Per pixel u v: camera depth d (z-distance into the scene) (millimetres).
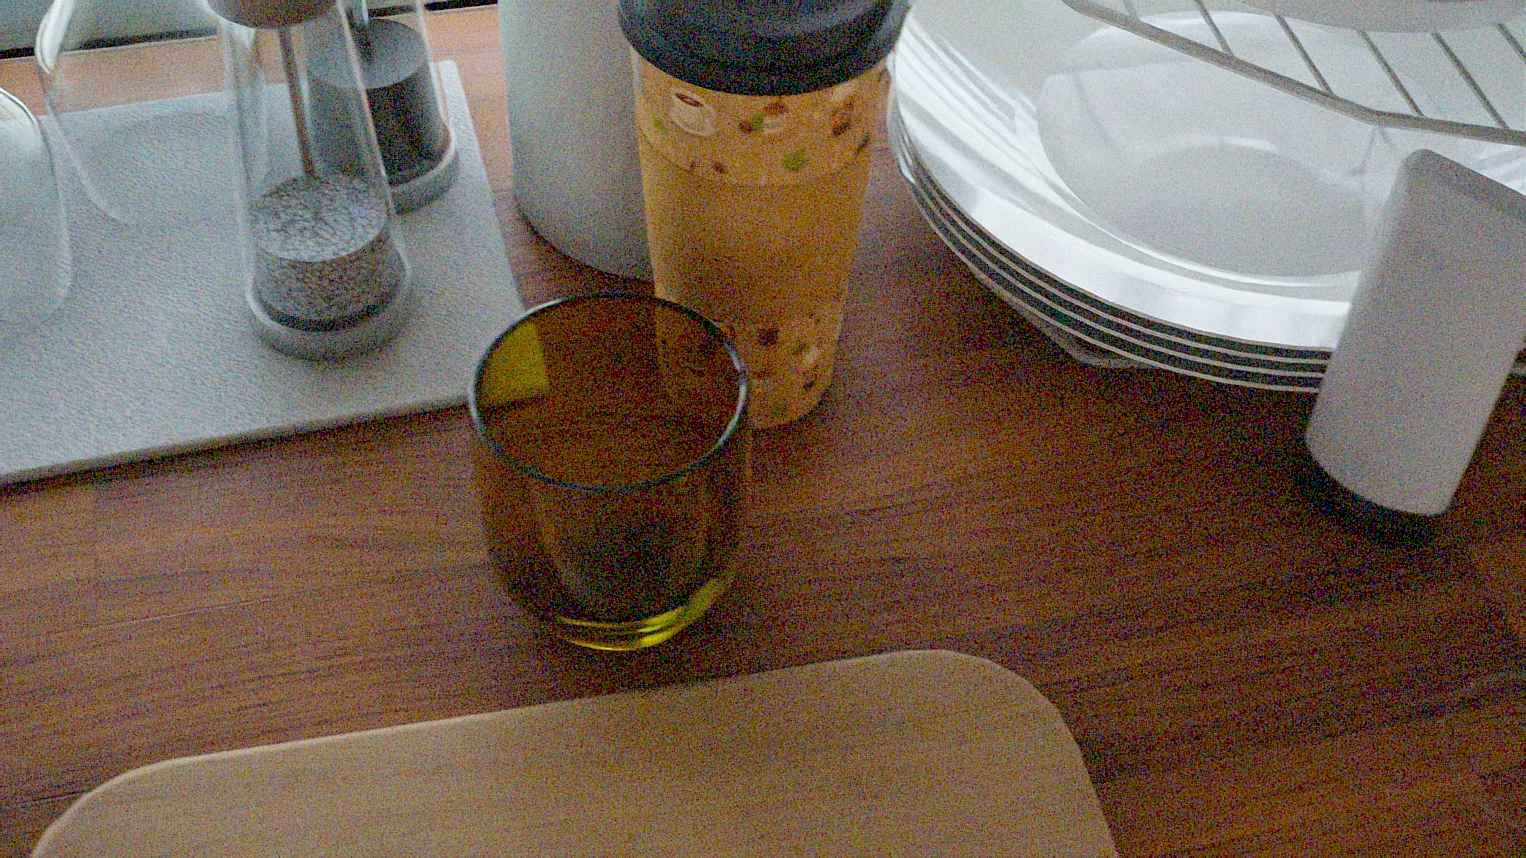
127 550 587
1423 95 718
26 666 556
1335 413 588
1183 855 526
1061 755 522
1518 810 540
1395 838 532
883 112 748
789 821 505
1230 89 717
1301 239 659
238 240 678
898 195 714
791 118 526
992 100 698
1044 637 576
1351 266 651
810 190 549
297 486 607
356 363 638
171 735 542
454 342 646
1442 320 537
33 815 523
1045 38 730
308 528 595
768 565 591
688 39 513
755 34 507
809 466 620
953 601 584
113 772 533
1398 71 728
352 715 549
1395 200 534
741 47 509
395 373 635
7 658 558
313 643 565
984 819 508
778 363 605
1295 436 636
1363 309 560
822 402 640
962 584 589
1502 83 711
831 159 545
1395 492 587
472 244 680
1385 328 554
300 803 504
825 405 639
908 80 687
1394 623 584
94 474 607
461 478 611
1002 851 501
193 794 505
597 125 630
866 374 649
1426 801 541
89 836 495
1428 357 548
